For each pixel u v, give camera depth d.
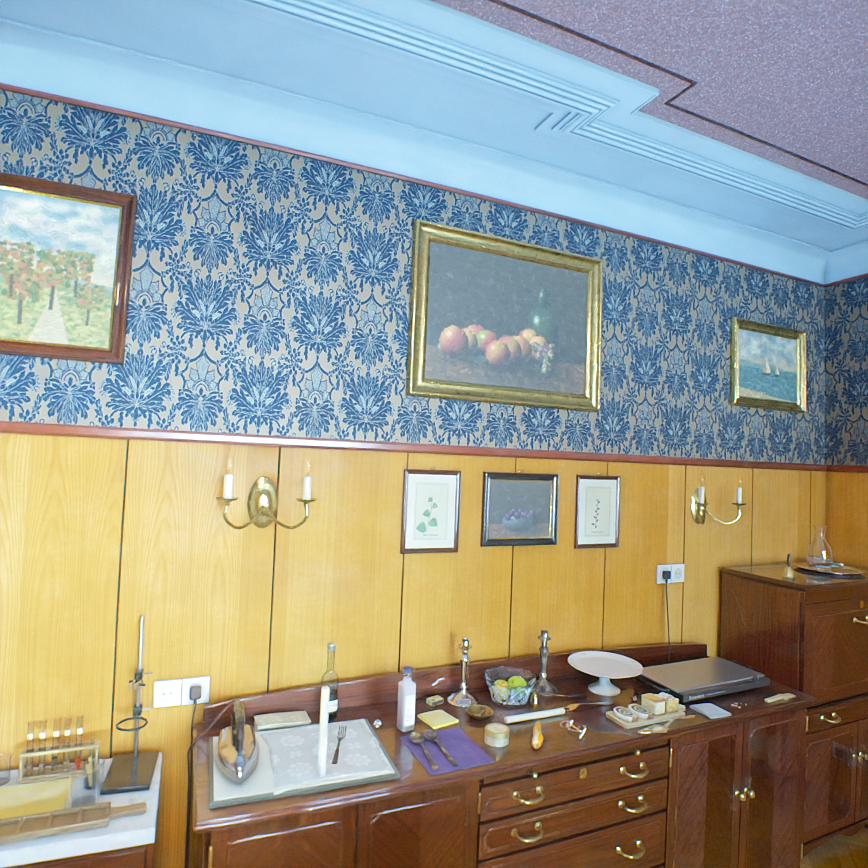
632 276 2.634
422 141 2.176
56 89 1.740
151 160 1.846
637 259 2.651
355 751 1.649
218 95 1.905
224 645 1.865
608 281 2.577
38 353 1.678
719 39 1.606
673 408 2.704
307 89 1.913
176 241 1.869
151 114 1.849
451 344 2.248
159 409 1.831
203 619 1.843
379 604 2.079
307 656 1.970
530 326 2.397
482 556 2.253
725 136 2.086
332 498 2.026
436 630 2.164
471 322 2.287
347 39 1.656
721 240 2.866
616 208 2.594
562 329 2.461
